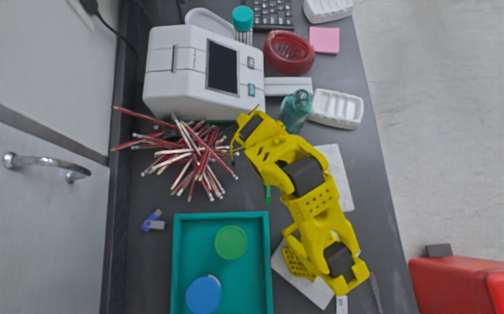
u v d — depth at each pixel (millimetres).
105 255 488
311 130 634
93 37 524
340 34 711
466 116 1638
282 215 579
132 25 664
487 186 1518
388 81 1702
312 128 635
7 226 282
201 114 578
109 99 574
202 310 460
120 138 558
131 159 608
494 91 1686
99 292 445
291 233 444
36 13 377
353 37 708
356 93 662
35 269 315
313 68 681
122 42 616
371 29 1812
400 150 1574
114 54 612
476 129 1614
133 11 677
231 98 544
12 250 286
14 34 337
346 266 315
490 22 1832
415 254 1414
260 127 301
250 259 551
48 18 400
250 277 541
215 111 564
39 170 330
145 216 576
